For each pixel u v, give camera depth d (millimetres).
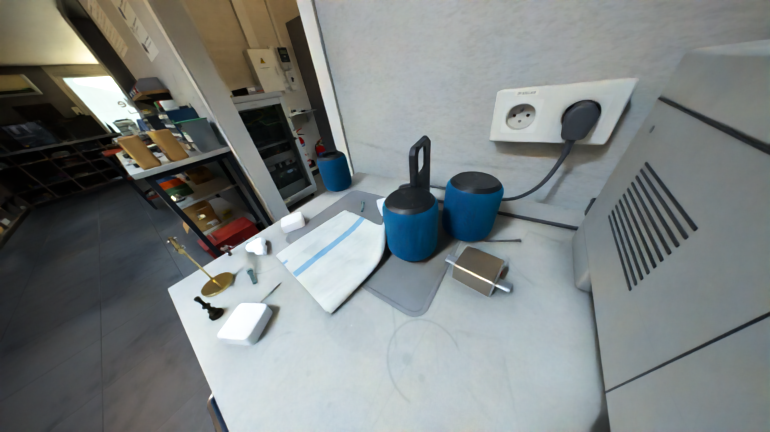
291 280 298
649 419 97
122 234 2277
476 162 423
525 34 284
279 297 276
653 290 118
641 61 242
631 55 243
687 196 115
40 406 939
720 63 122
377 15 380
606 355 140
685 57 157
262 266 332
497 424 152
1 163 3211
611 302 153
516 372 175
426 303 238
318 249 339
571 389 162
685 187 119
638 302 127
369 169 629
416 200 252
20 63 3293
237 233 1481
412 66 393
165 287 1477
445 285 256
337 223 398
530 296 229
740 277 79
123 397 923
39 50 2919
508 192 418
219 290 295
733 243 85
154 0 863
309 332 230
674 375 92
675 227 117
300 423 167
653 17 222
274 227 427
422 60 378
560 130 290
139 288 1507
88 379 1010
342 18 422
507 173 399
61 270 1847
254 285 300
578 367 173
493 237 314
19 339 1271
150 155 1000
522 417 153
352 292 266
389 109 474
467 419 156
